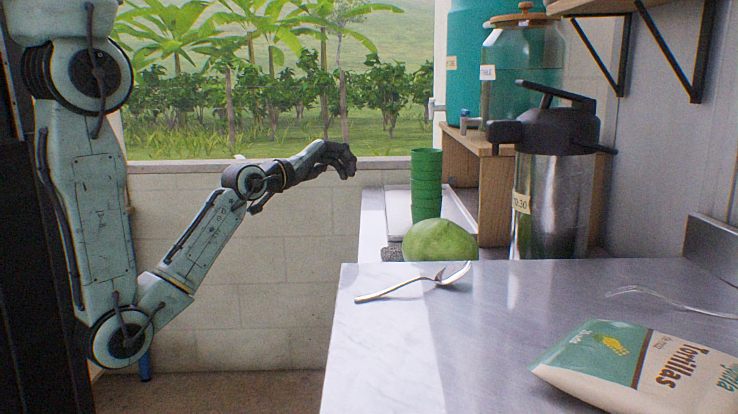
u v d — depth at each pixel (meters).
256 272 2.082
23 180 0.830
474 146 1.246
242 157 3.101
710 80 0.869
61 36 0.674
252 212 1.077
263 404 1.969
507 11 1.463
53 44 0.676
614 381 0.489
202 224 0.914
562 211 0.965
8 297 0.800
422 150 1.251
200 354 2.174
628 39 1.106
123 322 0.797
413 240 0.991
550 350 0.575
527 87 0.959
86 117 0.727
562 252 0.986
